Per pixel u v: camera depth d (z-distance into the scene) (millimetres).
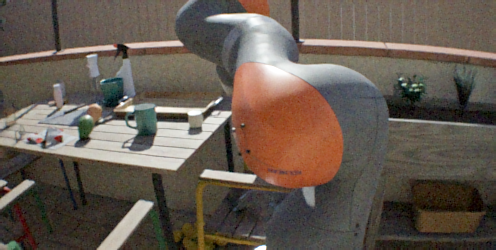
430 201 1580
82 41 5072
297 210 572
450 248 1574
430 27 3596
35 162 2485
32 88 2236
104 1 4732
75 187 2413
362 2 3764
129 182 2218
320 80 471
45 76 2158
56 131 1275
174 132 1306
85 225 2009
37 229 1945
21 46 5524
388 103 1547
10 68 2254
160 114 1454
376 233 1446
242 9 776
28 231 1210
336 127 448
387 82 1550
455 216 1338
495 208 1475
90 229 1972
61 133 1280
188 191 2095
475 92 1417
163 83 1902
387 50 1525
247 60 564
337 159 462
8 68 2261
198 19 739
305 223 547
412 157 1267
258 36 605
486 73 1368
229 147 1741
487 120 1288
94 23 4903
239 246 1814
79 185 2176
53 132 1264
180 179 2082
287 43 609
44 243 1144
